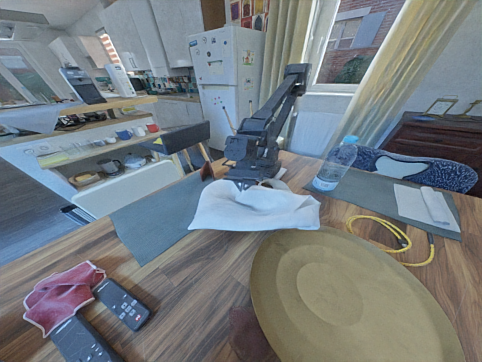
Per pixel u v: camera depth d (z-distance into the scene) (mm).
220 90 1659
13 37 1391
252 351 270
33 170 1070
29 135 990
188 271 384
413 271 365
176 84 2882
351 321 295
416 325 274
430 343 252
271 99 465
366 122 1358
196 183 685
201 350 274
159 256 419
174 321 308
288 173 725
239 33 1287
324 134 1779
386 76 1131
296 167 766
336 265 377
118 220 526
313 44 1500
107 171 1258
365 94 1314
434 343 251
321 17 1360
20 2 2620
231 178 425
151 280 371
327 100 1634
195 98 2115
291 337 267
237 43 1322
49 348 283
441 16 934
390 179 653
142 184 753
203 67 1604
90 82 959
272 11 1296
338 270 370
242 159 366
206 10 1546
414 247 412
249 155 378
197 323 304
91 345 273
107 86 3978
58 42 3542
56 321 309
